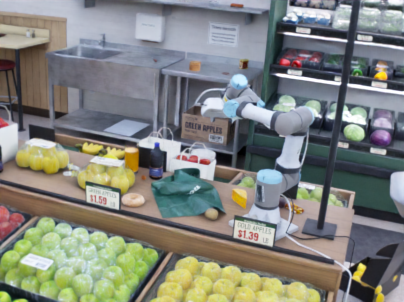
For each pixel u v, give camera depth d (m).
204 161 2.512
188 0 4.926
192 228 1.878
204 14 4.917
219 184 2.279
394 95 4.481
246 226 1.803
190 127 4.826
